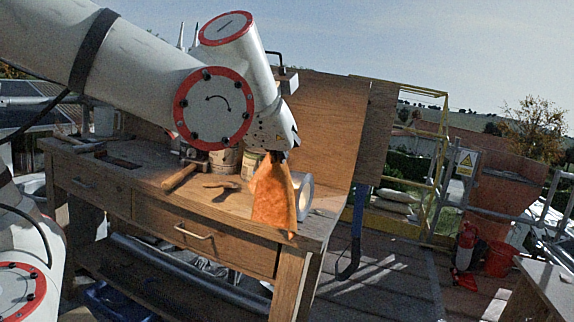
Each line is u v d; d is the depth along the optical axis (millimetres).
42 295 239
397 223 2695
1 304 213
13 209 287
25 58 182
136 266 1337
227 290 1213
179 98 241
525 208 2288
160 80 234
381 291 1842
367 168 1201
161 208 882
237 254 806
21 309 216
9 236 289
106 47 203
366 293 1805
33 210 331
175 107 241
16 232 297
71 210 1369
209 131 265
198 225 838
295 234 659
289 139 521
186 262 1839
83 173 1011
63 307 1211
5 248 285
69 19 184
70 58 193
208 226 825
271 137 521
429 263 2278
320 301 1677
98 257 1326
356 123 1060
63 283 1234
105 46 203
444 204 2482
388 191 3019
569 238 1835
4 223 287
